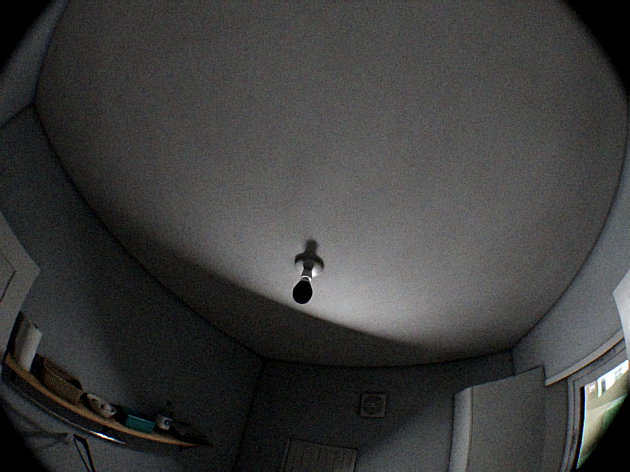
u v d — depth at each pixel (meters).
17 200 0.319
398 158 0.414
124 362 0.811
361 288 0.773
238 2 0.220
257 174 0.509
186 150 0.484
